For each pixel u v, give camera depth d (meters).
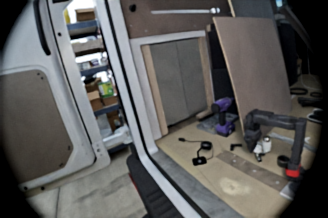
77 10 1.425
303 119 0.377
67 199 1.384
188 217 0.513
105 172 1.740
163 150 0.870
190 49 1.073
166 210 0.566
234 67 0.666
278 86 0.850
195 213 0.514
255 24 0.772
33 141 0.653
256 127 0.517
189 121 1.184
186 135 0.978
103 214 1.163
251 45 0.738
